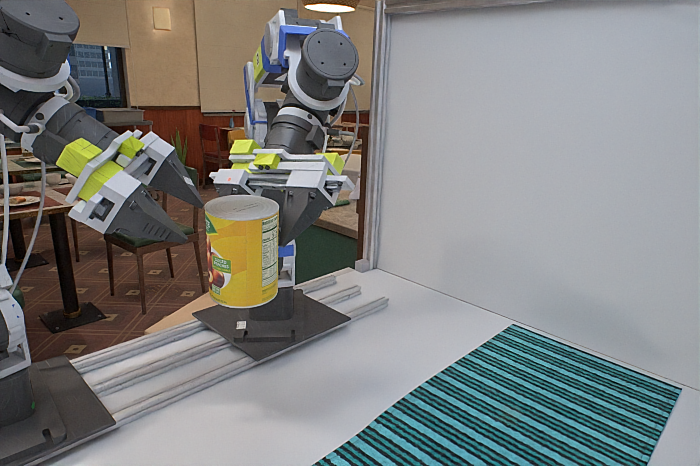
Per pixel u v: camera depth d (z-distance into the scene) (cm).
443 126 106.4
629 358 88.2
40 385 69.7
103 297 303.7
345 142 484.6
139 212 40.6
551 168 91.4
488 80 96.9
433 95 106.7
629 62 79.0
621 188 83.5
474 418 71.4
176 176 52.0
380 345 91.2
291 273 90.6
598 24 81.1
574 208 89.9
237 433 67.0
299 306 97.7
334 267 165.6
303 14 685.8
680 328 81.4
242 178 55.9
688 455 66.4
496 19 93.3
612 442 67.7
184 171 53.9
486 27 95.0
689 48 73.1
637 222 82.8
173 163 52.4
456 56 100.8
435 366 85.1
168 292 314.6
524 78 91.7
